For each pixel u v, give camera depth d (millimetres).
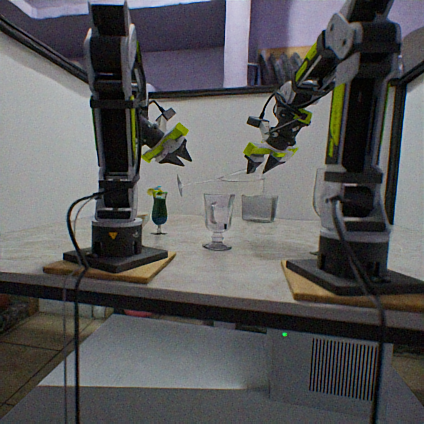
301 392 964
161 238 860
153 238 857
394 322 380
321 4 2074
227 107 1417
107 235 533
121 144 565
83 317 2029
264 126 799
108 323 1507
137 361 1192
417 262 639
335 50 479
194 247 748
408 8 1968
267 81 1966
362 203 465
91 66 467
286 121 729
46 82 1035
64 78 1131
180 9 1767
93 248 553
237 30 1603
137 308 477
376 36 425
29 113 964
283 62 1933
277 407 960
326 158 503
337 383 935
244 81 1619
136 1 1764
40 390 1018
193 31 2020
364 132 489
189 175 1491
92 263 517
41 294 520
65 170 1164
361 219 507
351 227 448
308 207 1370
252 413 933
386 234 443
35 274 511
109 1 1798
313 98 692
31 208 993
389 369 895
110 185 551
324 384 944
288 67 1898
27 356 1569
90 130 1327
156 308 469
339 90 464
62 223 1121
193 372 1130
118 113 539
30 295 526
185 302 457
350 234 444
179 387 1046
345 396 932
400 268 590
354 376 920
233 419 908
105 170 577
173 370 1140
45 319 1989
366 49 427
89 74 468
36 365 1494
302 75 610
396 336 390
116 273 488
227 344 1331
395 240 895
